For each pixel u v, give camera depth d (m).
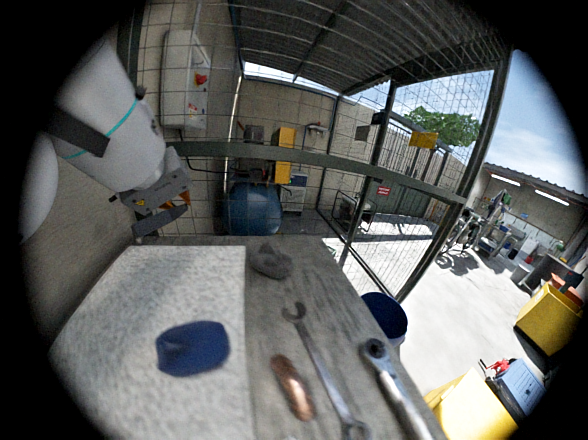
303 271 0.363
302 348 0.209
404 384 0.163
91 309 0.144
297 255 0.414
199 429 0.090
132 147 0.098
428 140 1.008
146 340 0.151
